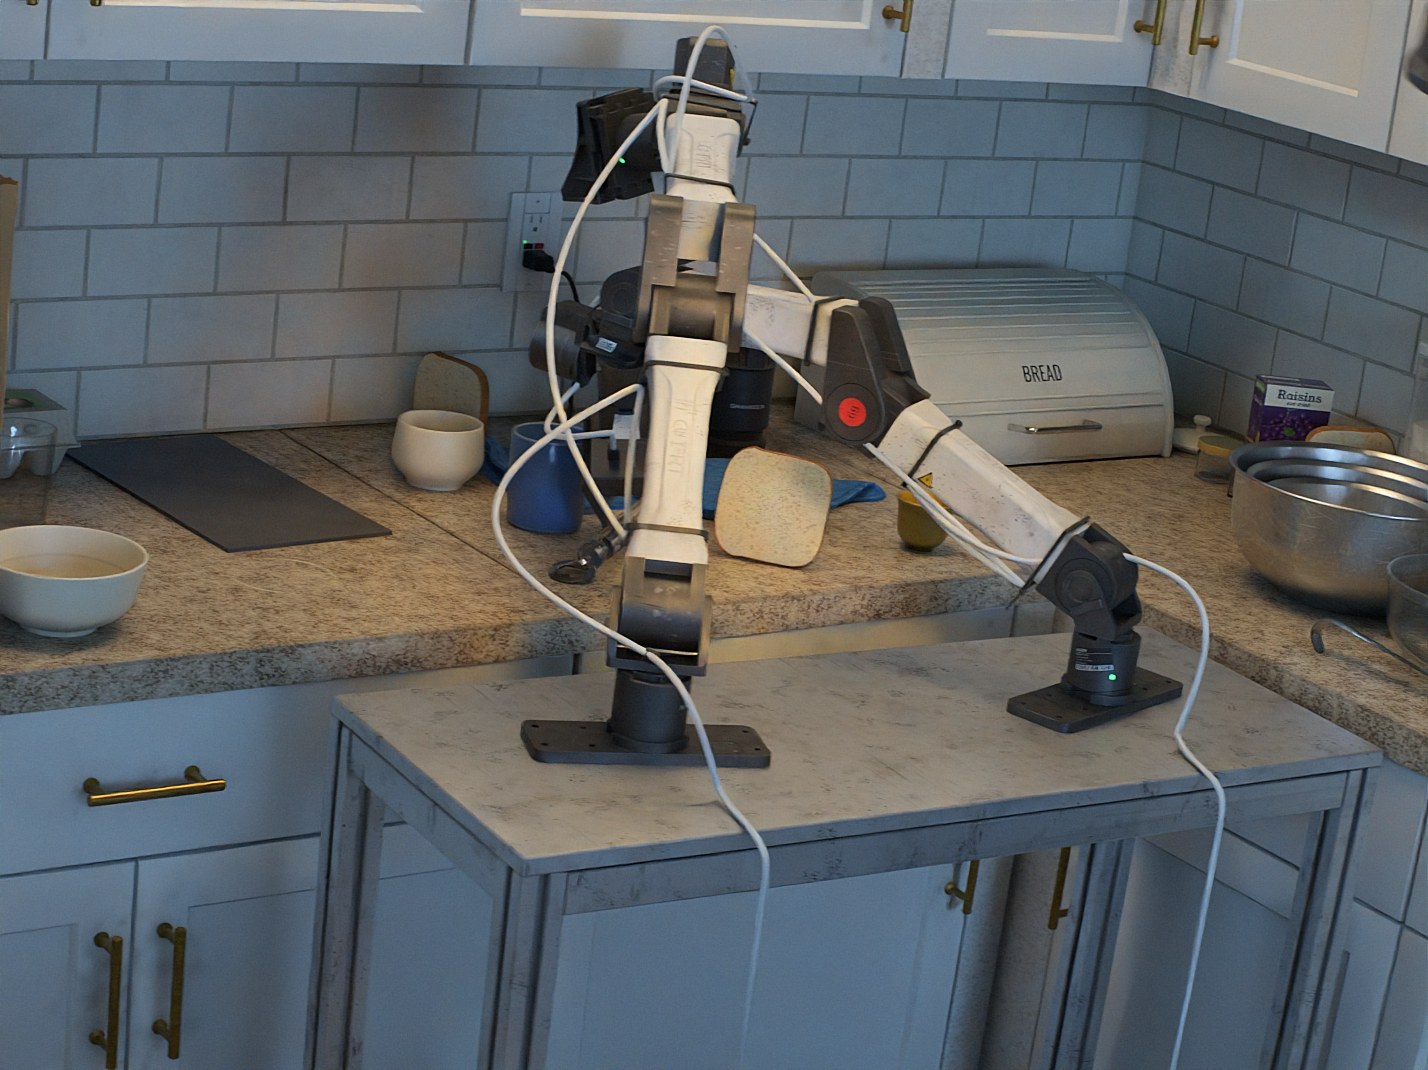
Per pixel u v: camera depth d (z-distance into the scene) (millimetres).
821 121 3483
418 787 2321
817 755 2448
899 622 2947
